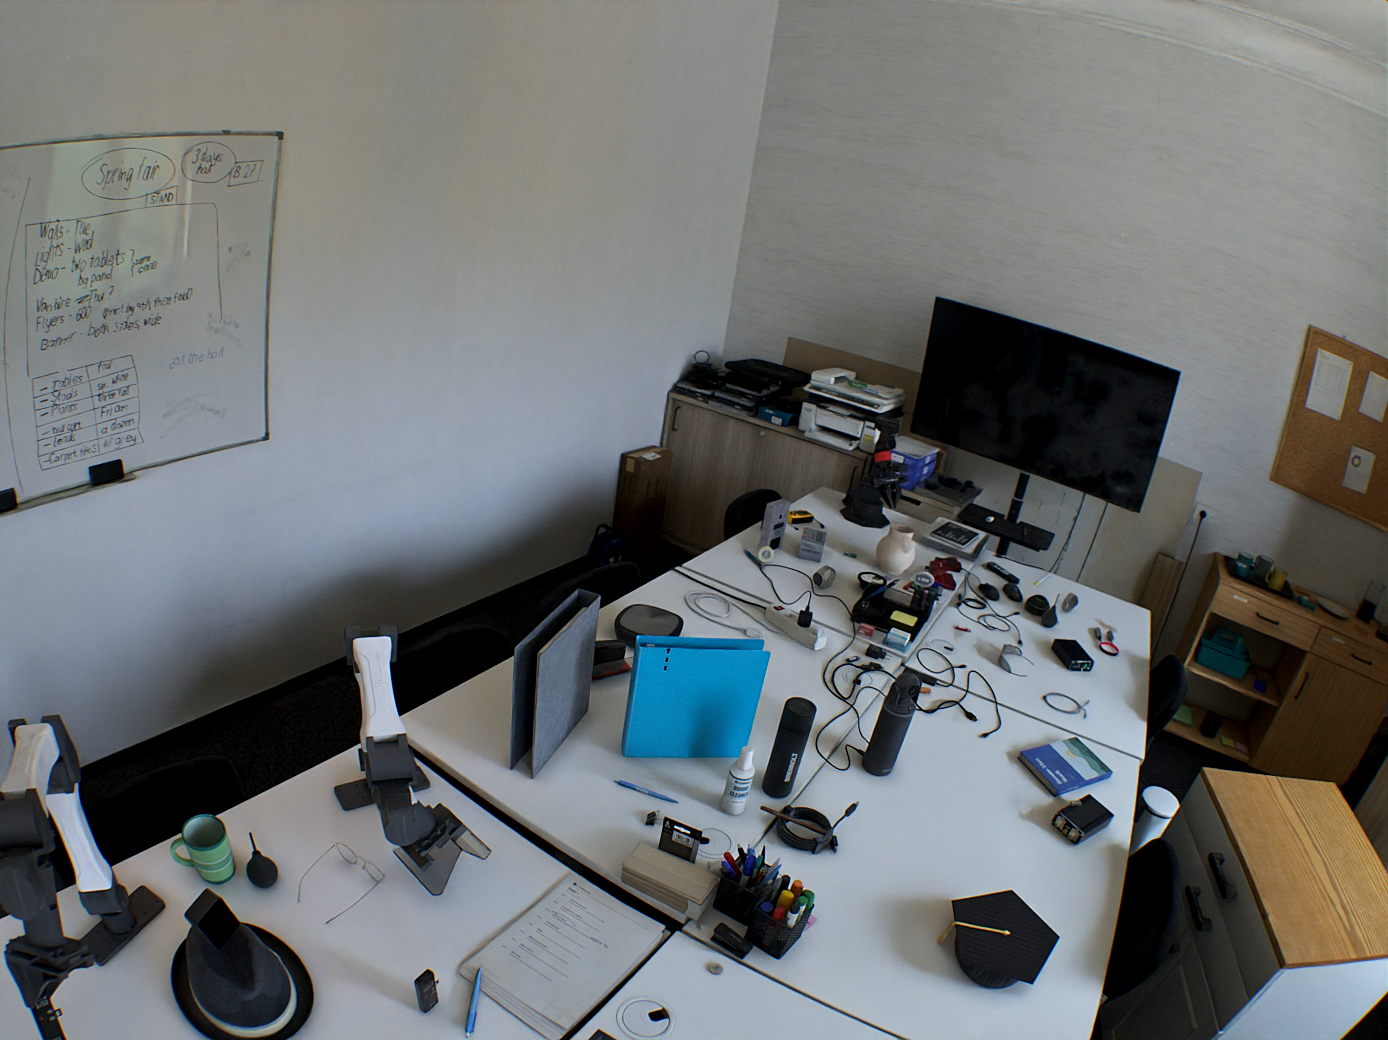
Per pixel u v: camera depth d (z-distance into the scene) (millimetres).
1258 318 2800
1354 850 1355
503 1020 1025
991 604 2676
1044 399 3188
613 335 3685
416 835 1083
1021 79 3149
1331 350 2588
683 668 1596
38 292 1477
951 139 3463
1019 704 2074
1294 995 1077
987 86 3262
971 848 1517
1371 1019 1417
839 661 2172
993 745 1887
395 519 2948
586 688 1753
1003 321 3187
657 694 1613
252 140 1862
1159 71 2720
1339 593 2789
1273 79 2367
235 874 1158
